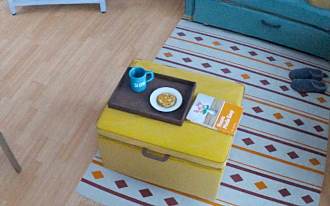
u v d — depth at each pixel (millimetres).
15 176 1923
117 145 1687
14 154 2022
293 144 2083
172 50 2629
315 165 1981
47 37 2750
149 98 1728
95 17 2917
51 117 2214
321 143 2085
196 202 1843
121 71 2488
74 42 2701
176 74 1852
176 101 1703
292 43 2556
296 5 2337
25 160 1998
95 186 1898
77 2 2875
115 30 2795
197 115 1654
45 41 2717
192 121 1638
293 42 2546
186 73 1855
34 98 2320
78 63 2543
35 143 2080
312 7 2328
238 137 2121
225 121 1632
